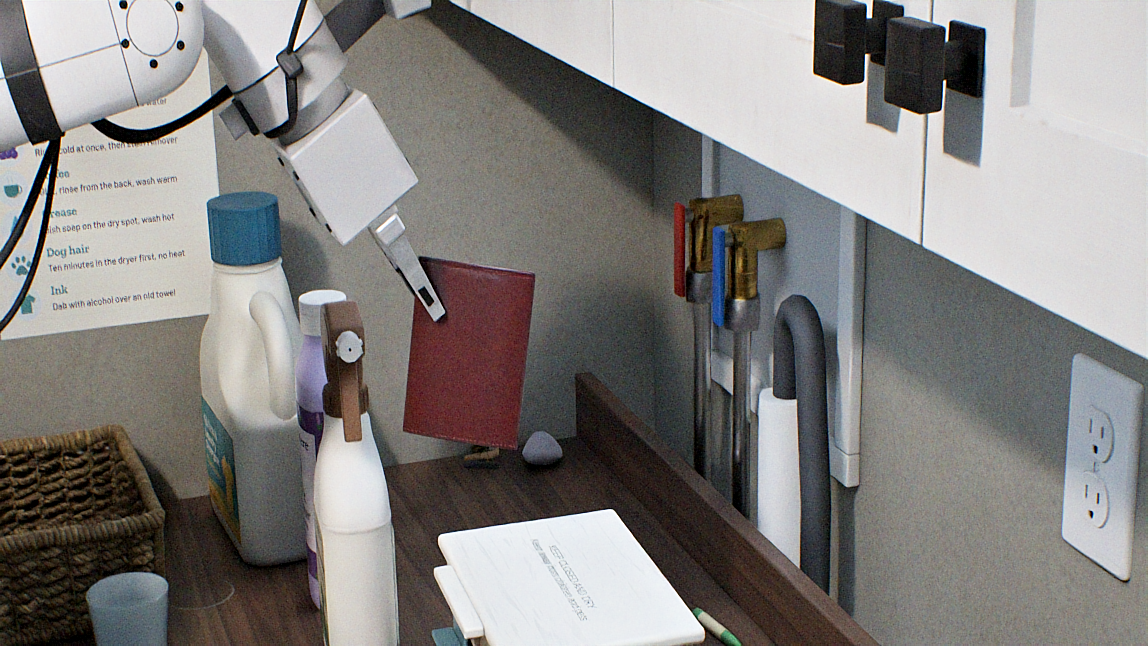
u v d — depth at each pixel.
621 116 1.906
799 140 0.844
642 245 1.952
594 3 1.082
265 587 1.676
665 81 0.990
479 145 1.869
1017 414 1.315
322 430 1.565
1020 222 0.679
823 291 1.575
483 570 1.323
